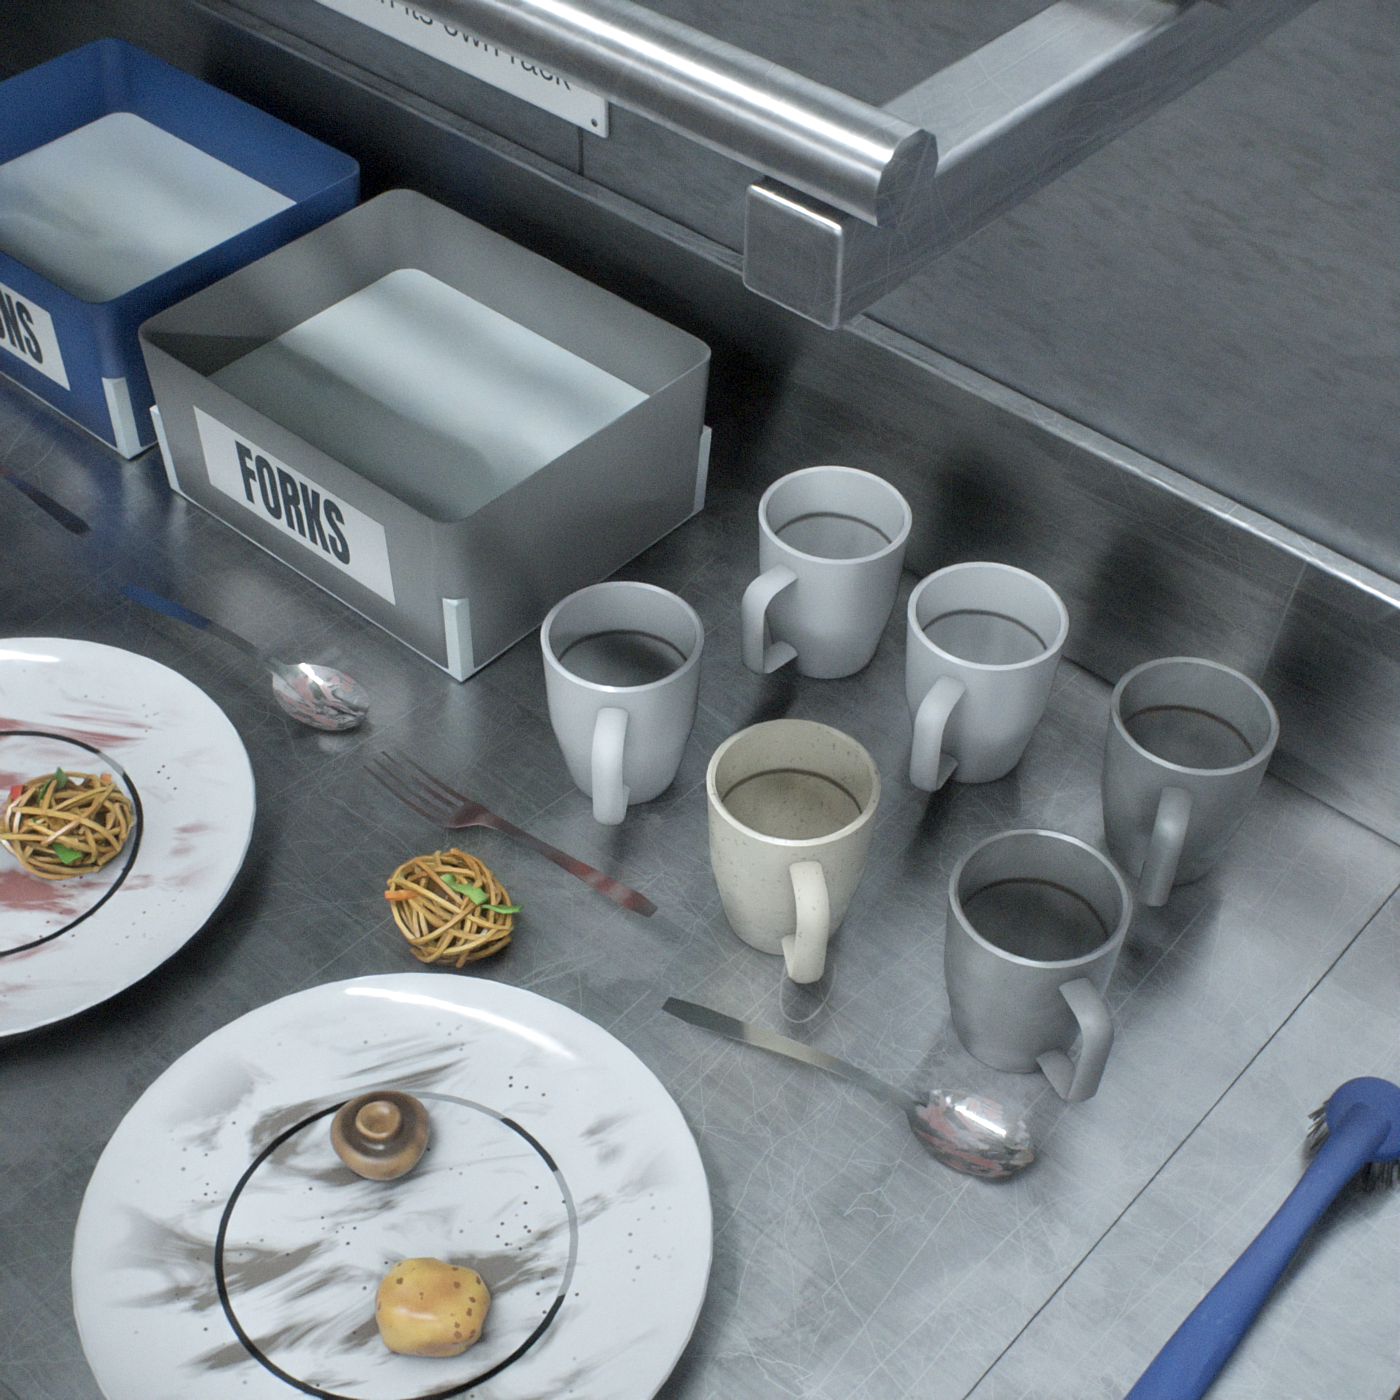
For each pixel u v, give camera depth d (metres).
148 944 1.056
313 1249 0.948
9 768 1.150
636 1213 0.960
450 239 1.365
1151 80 0.577
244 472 1.253
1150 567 1.159
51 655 1.198
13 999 1.034
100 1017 1.051
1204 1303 0.926
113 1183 0.957
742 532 1.319
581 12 0.517
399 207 1.375
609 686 1.080
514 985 1.070
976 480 1.214
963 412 1.193
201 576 1.282
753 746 1.068
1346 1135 0.969
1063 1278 0.959
